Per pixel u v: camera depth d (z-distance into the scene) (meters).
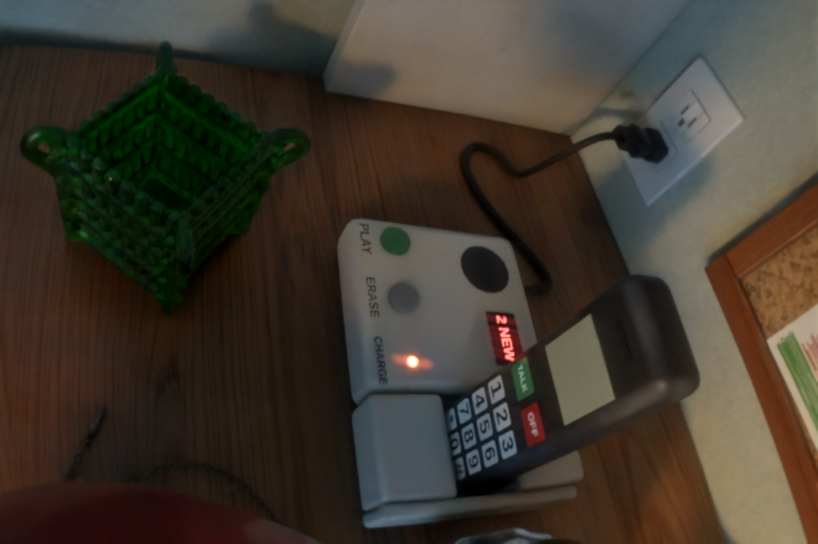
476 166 0.473
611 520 0.347
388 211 0.408
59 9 0.361
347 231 0.346
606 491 0.358
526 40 0.438
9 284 0.271
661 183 0.454
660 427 0.407
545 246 0.456
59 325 0.274
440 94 0.474
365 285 0.324
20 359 0.256
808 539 0.303
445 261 0.356
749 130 0.384
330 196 0.394
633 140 0.434
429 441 0.289
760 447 0.363
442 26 0.412
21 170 0.306
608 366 0.205
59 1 0.356
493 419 0.267
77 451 0.247
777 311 0.350
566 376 0.224
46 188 0.308
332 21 0.437
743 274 0.371
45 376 0.258
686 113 0.429
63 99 0.344
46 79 0.346
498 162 0.487
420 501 0.273
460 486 0.289
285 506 0.276
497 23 0.418
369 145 0.435
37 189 0.305
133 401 0.272
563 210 0.490
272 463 0.286
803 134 0.345
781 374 0.343
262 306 0.331
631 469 0.375
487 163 0.481
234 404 0.294
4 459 0.229
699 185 0.426
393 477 0.271
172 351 0.294
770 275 0.357
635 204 0.486
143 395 0.275
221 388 0.295
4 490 0.221
